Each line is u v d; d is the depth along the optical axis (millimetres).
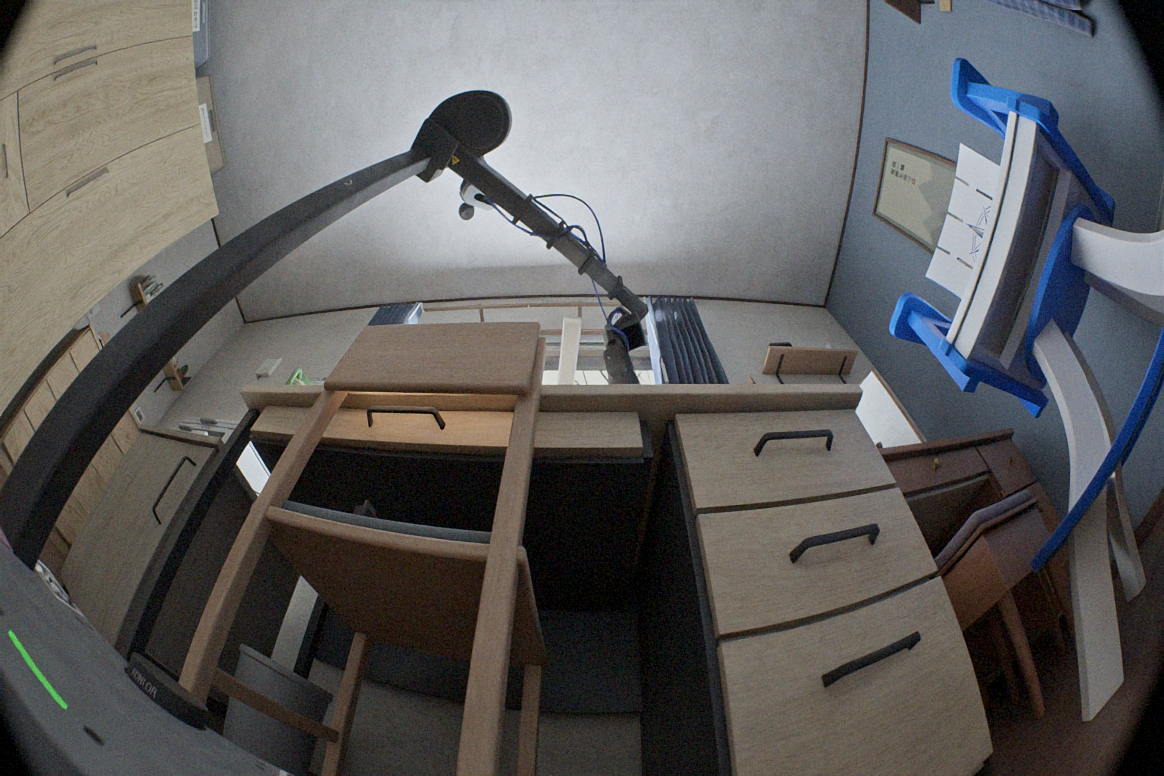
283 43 1330
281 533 394
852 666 261
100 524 349
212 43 1148
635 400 615
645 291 2327
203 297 207
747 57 1486
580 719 735
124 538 356
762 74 1527
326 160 1823
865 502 448
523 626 475
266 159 1752
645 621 761
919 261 1303
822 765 215
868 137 1519
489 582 343
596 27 1478
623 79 1634
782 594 372
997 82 501
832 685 277
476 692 262
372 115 1703
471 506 647
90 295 678
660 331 1825
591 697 732
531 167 1923
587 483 598
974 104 316
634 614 888
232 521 613
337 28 1361
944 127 917
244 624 581
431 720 711
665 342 1727
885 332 1639
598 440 578
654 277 2271
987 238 326
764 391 602
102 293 762
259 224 284
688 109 1698
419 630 533
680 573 496
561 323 2103
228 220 1952
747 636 358
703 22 1410
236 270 245
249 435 632
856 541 404
